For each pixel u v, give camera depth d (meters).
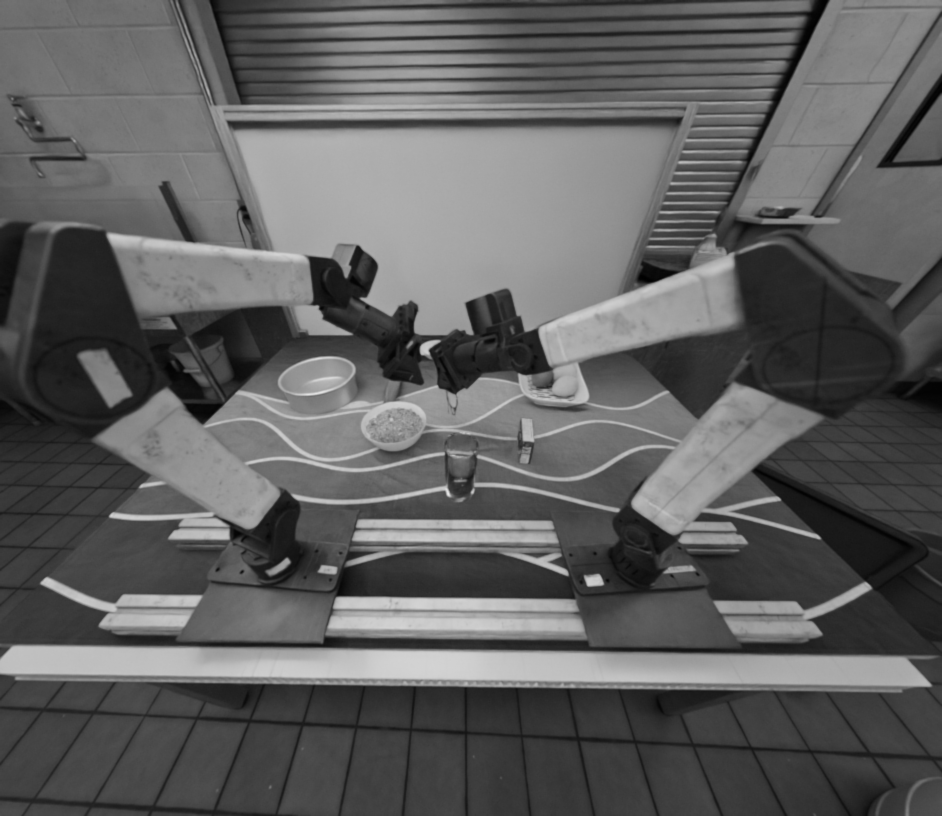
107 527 0.560
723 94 1.273
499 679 0.389
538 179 0.931
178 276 0.238
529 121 0.849
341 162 0.911
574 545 0.472
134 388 0.212
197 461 0.284
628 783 0.772
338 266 0.388
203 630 0.392
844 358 0.187
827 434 1.832
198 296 0.255
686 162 1.406
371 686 0.924
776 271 0.192
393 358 0.492
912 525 1.346
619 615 0.404
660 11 1.148
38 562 1.232
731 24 1.162
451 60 1.242
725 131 1.339
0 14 1.224
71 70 1.317
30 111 1.406
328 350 1.151
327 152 0.896
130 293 0.208
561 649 0.411
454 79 1.277
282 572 0.425
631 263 1.058
